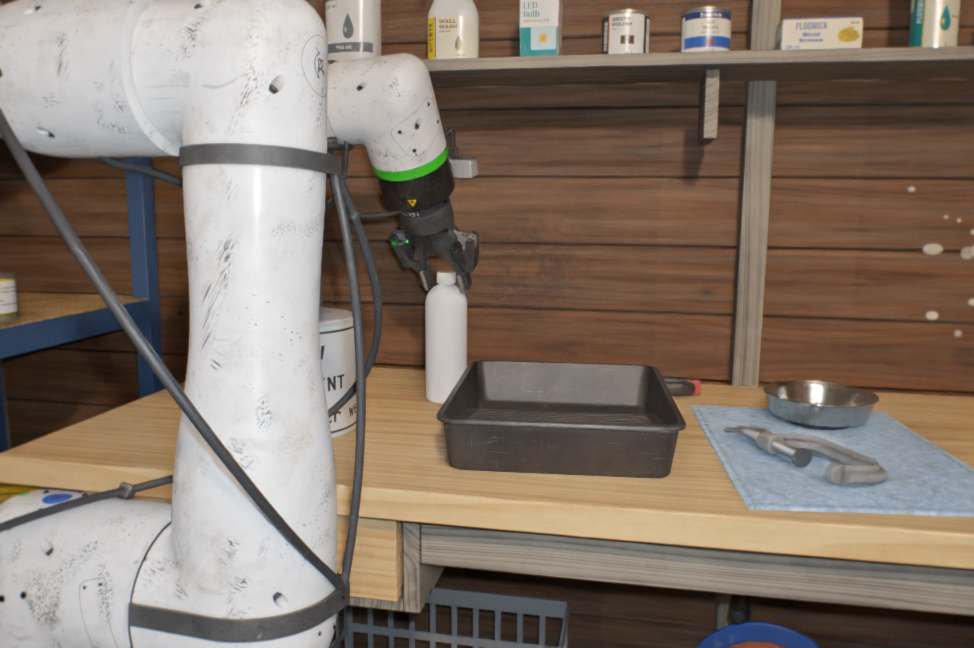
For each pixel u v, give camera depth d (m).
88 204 1.588
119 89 0.546
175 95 0.549
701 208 1.351
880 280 1.310
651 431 0.858
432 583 0.971
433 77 1.255
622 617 1.496
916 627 1.387
